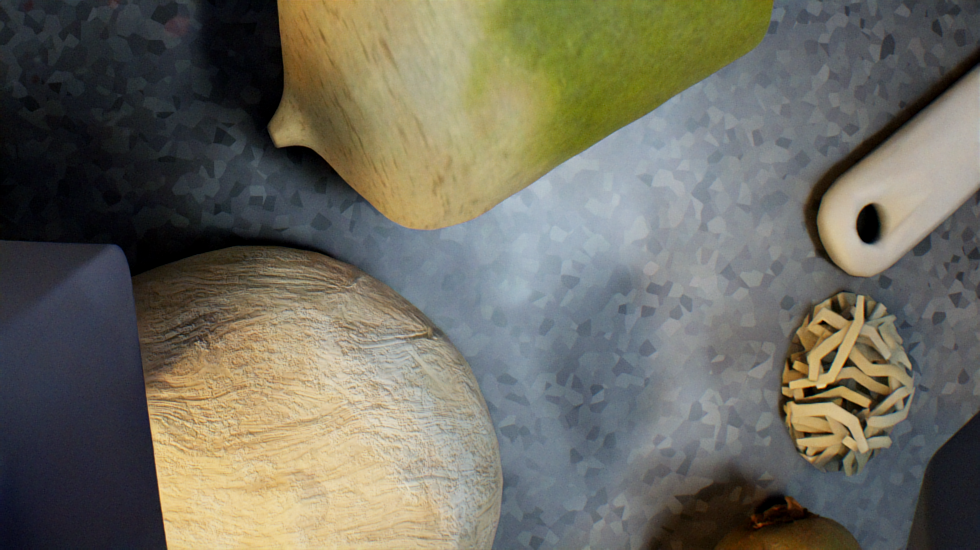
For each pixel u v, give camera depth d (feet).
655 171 0.952
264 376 0.782
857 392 0.908
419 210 0.761
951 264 0.942
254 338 0.795
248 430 0.768
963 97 0.924
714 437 0.931
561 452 0.931
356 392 0.785
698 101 0.957
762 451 0.929
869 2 0.964
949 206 0.915
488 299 0.943
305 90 0.768
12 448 0.242
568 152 0.799
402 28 0.719
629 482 0.928
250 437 0.767
